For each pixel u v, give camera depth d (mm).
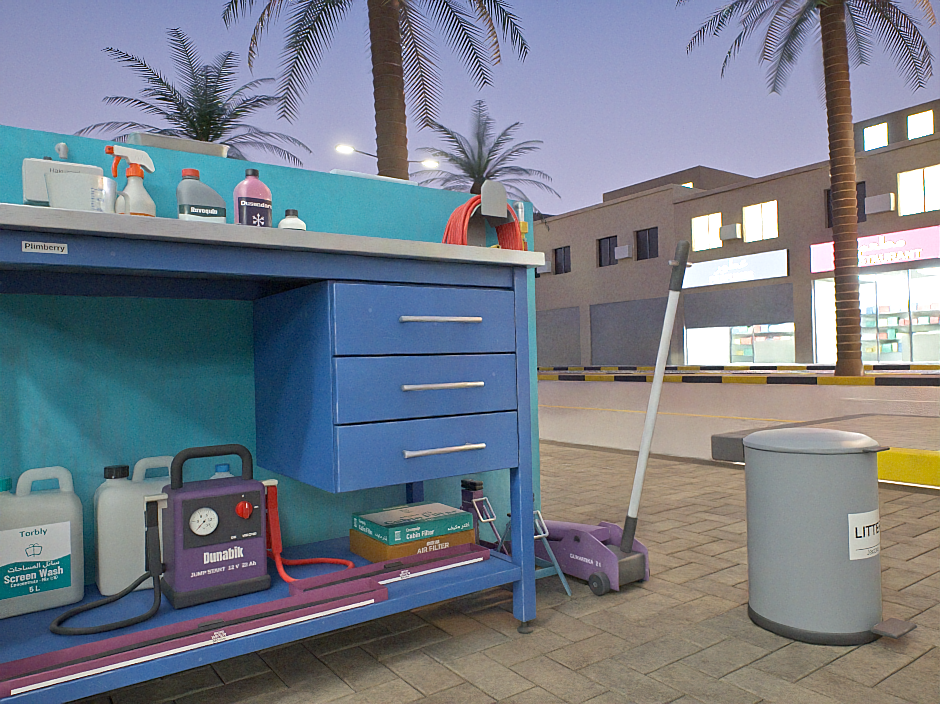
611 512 2800
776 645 1494
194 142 1743
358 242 1325
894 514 2644
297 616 1278
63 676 1059
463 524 1709
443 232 2174
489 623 1661
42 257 1054
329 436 1349
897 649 1458
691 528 2511
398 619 1702
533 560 1603
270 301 1621
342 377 1331
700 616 1669
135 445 1645
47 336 1545
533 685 1344
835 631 1482
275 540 1515
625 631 1591
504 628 1628
